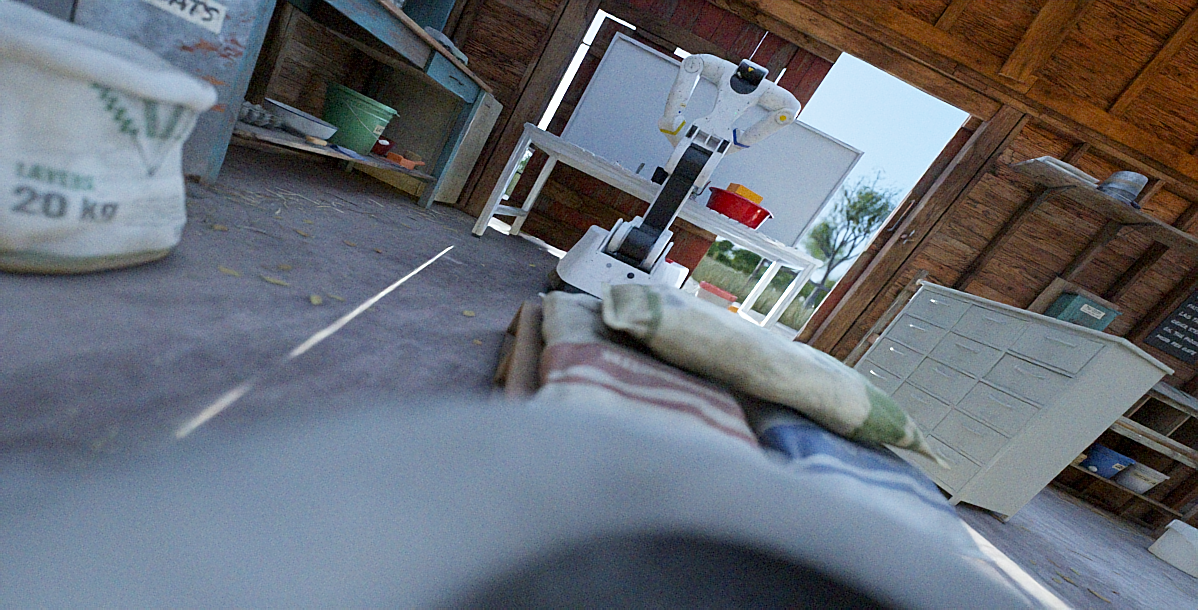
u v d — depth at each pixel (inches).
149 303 30.30
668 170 85.53
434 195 111.43
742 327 38.73
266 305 36.58
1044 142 121.50
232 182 63.04
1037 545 70.11
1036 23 109.41
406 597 5.10
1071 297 123.99
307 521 4.78
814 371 36.96
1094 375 64.02
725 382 37.02
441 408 7.77
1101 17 113.35
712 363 34.93
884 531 11.36
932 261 131.45
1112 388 66.06
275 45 81.30
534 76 123.69
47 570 3.37
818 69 123.20
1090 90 117.54
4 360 21.55
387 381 34.02
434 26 102.29
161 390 23.97
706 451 10.93
